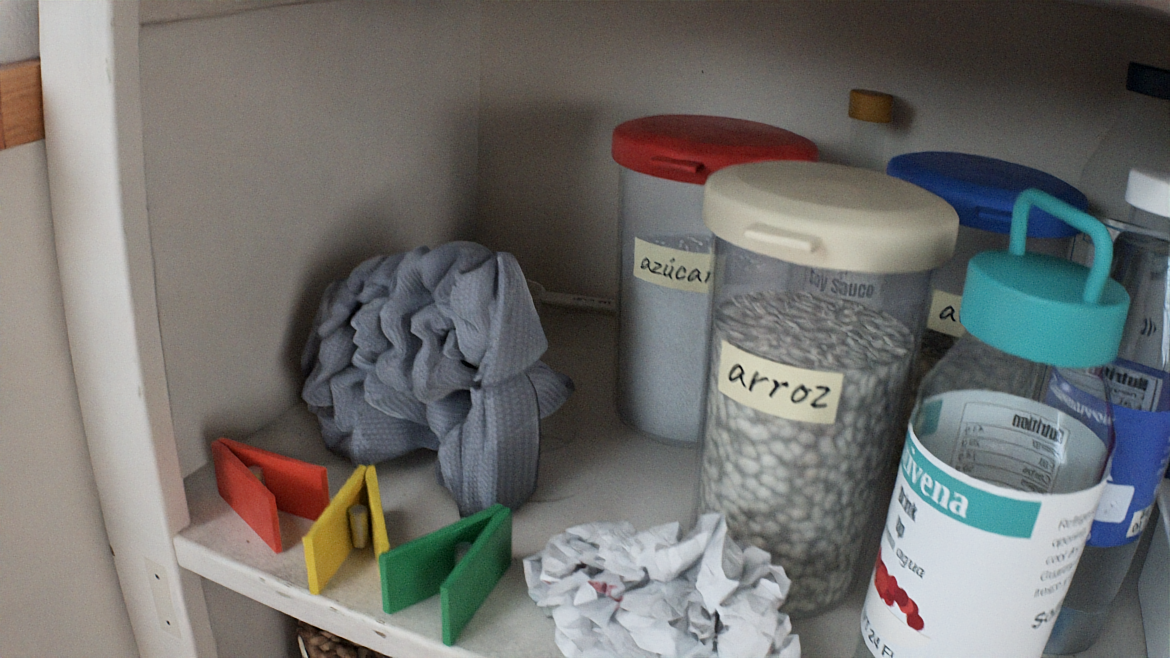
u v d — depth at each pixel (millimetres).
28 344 395
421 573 400
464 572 380
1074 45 536
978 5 554
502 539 418
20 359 391
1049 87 553
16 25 368
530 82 698
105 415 417
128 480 427
